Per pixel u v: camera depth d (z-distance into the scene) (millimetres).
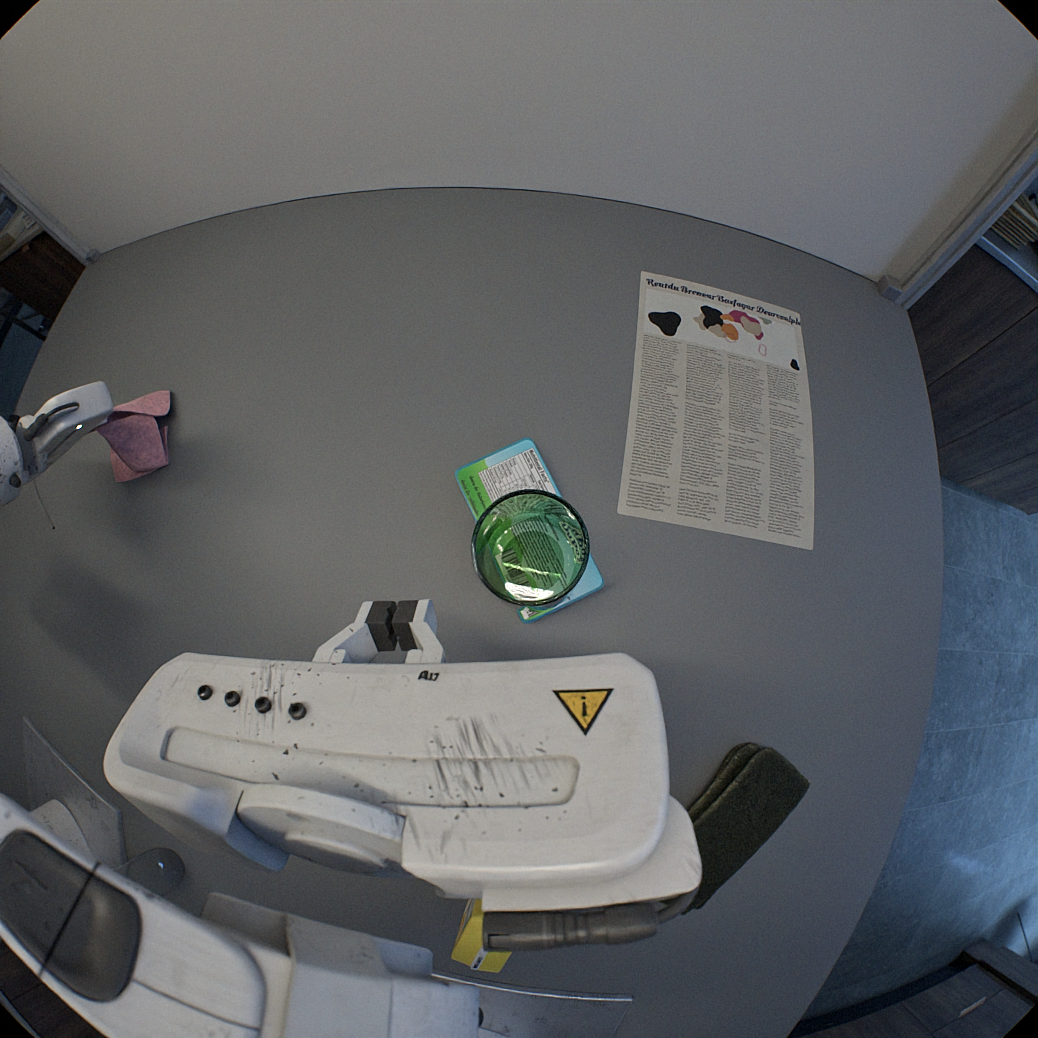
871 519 367
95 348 494
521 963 291
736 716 339
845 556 362
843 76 188
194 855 322
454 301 442
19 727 357
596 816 89
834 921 268
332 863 97
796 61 199
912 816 862
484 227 467
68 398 237
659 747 105
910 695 324
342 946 53
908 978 624
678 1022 252
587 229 458
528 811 92
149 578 396
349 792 99
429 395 418
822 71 195
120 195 424
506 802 97
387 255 466
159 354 467
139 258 538
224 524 403
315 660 152
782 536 370
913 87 153
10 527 436
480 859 81
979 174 188
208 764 102
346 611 378
